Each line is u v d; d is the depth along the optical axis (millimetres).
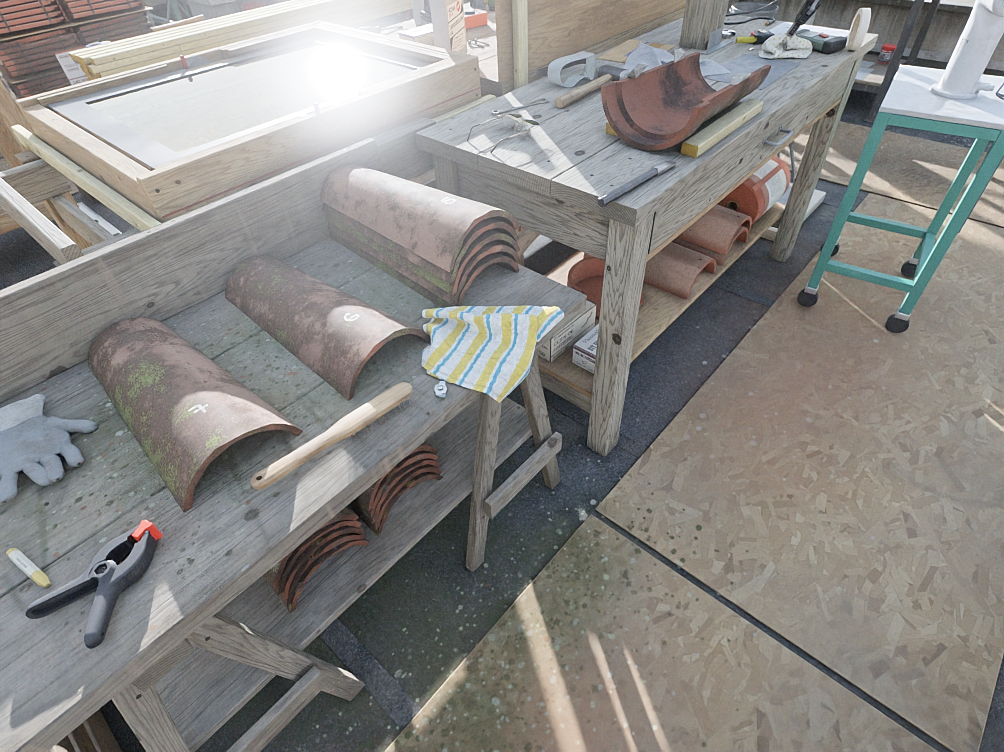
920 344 2030
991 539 1488
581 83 1661
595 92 1602
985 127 1588
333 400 957
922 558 1458
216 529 788
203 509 812
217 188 1238
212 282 1173
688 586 1429
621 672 1292
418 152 1503
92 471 869
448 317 1049
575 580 1452
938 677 1260
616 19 2002
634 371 2002
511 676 1295
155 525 796
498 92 1754
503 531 1571
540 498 1642
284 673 1026
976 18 1603
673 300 1927
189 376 922
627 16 2043
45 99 1515
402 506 1278
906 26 3122
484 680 1291
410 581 1477
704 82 1533
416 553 1533
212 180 1223
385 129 1497
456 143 1385
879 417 1797
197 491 835
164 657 731
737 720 1215
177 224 1070
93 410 962
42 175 1531
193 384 904
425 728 1227
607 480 1678
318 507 807
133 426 909
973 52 1634
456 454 1377
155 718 823
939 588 1401
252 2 5631
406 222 1100
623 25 2048
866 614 1363
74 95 1557
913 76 1858
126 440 911
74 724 645
